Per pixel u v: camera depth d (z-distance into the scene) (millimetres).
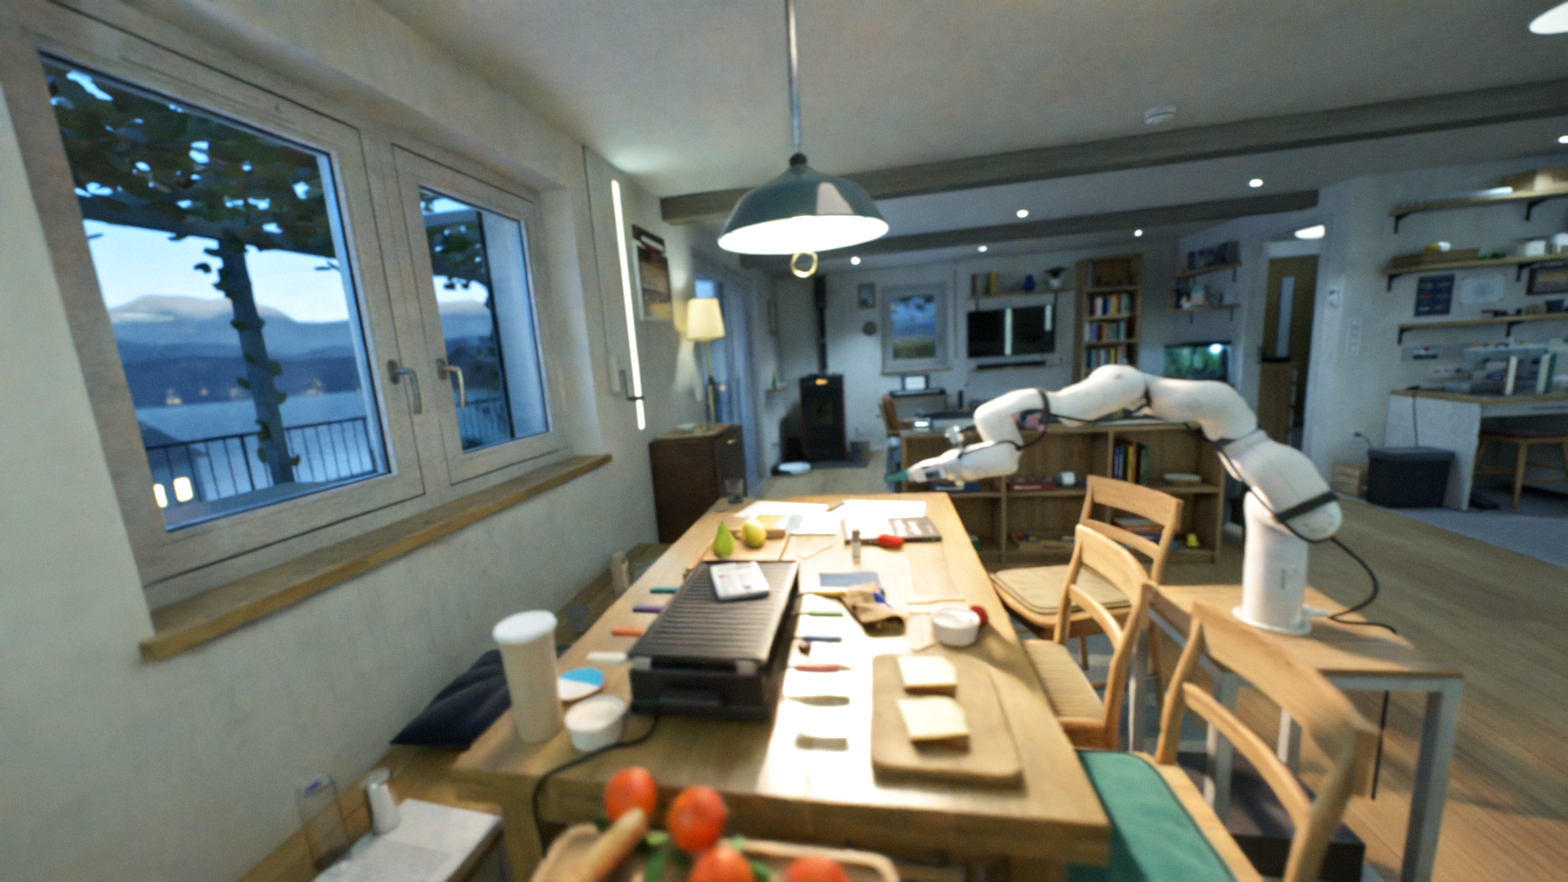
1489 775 1623
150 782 922
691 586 1205
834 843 799
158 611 1035
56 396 833
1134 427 3104
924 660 997
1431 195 3921
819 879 533
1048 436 3411
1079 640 2244
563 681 1057
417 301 1670
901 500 2159
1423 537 3323
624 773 729
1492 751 1709
